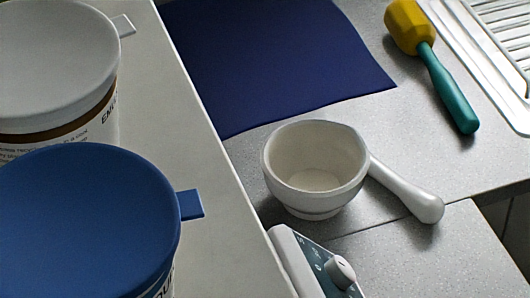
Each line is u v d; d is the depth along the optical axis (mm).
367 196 1246
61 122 550
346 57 1424
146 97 669
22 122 536
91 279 461
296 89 1380
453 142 1309
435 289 1147
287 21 1482
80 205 492
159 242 476
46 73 560
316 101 1362
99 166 510
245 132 1325
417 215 1200
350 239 1200
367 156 1193
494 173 1271
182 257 576
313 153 1255
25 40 580
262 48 1440
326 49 1437
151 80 680
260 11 1498
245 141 1314
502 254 1181
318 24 1476
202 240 585
